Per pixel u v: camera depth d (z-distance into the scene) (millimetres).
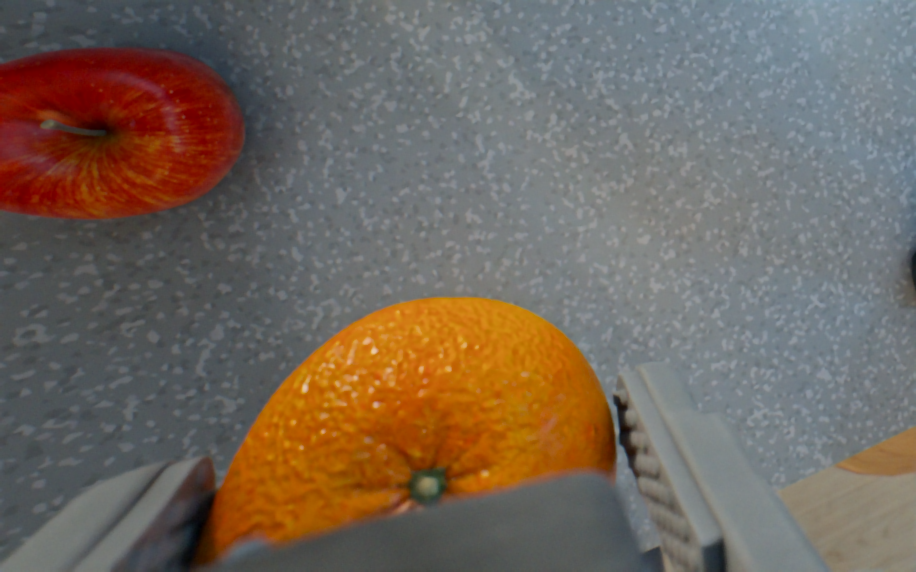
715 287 464
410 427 121
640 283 449
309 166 391
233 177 380
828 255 488
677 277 456
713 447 125
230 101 350
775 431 477
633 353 448
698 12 459
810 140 483
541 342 138
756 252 472
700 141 460
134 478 117
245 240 382
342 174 397
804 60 481
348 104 398
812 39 483
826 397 488
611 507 54
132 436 370
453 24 415
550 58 431
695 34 458
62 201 310
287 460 116
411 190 408
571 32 435
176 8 371
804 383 483
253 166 383
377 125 402
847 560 1474
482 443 124
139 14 367
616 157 444
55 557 106
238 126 353
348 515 115
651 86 450
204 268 376
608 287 443
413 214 408
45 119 310
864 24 495
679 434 128
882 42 499
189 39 373
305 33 390
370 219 401
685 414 135
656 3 450
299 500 114
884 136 500
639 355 449
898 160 504
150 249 369
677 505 114
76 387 364
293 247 389
